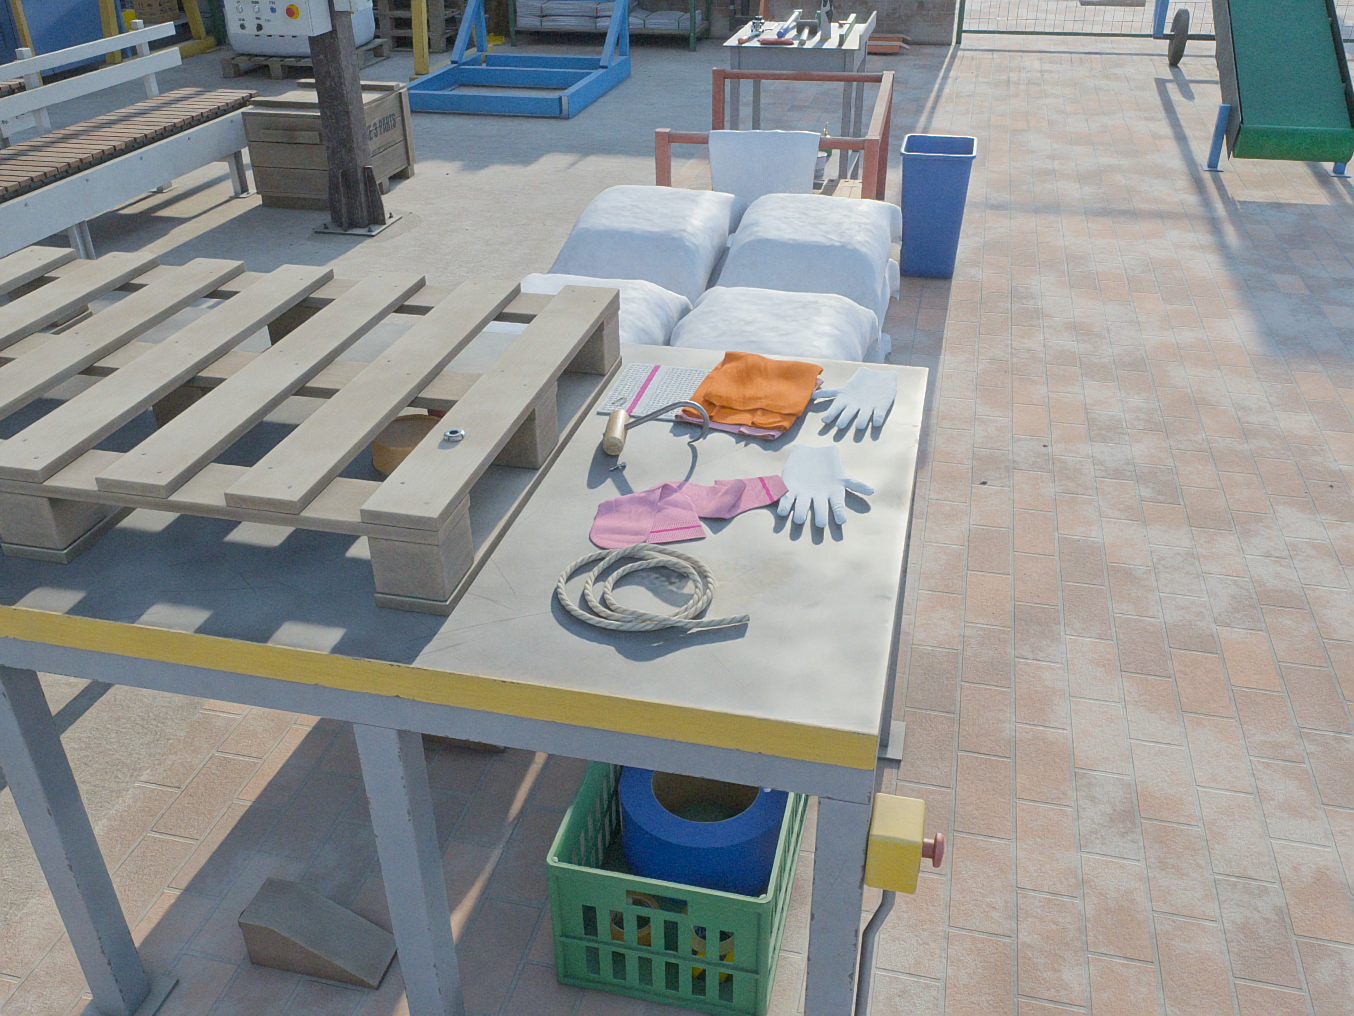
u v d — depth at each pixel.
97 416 1.655
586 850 2.080
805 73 5.214
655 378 2.085
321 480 1.498
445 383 1.784
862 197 4.232
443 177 6.484
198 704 2.658
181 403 1.860
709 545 1.615
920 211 4.857
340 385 1.783
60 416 1.656
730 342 2.768
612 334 2.067
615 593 1.519
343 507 1.469
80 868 1.792
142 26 6.075
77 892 1.802
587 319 1.947
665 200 3.762
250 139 5.837
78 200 5.064
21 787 1.701
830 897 1.424
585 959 1.968
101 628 1.486
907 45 9.518
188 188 6.359
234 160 6.120
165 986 2.008
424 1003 1.732
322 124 5.443
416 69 8.501
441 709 1.421
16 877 2.230
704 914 1.843
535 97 7.653
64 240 5.602
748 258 3.430
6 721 1.633
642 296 3.067
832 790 1.338
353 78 5.388
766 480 1.764
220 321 1.960
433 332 1.907
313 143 5.768
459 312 1.981
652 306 3.071
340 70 5.294
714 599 1.503
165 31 6.214
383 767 1.497
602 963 1.962
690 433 1.906
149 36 6.099
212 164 6.792
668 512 1.686
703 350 2.198
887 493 1.731
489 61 9.045
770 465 1.809
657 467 1.809
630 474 1.791
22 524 1.579
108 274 2.170
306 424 1.624
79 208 5.075
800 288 3.367
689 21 9.792
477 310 1.988
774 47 5.290
